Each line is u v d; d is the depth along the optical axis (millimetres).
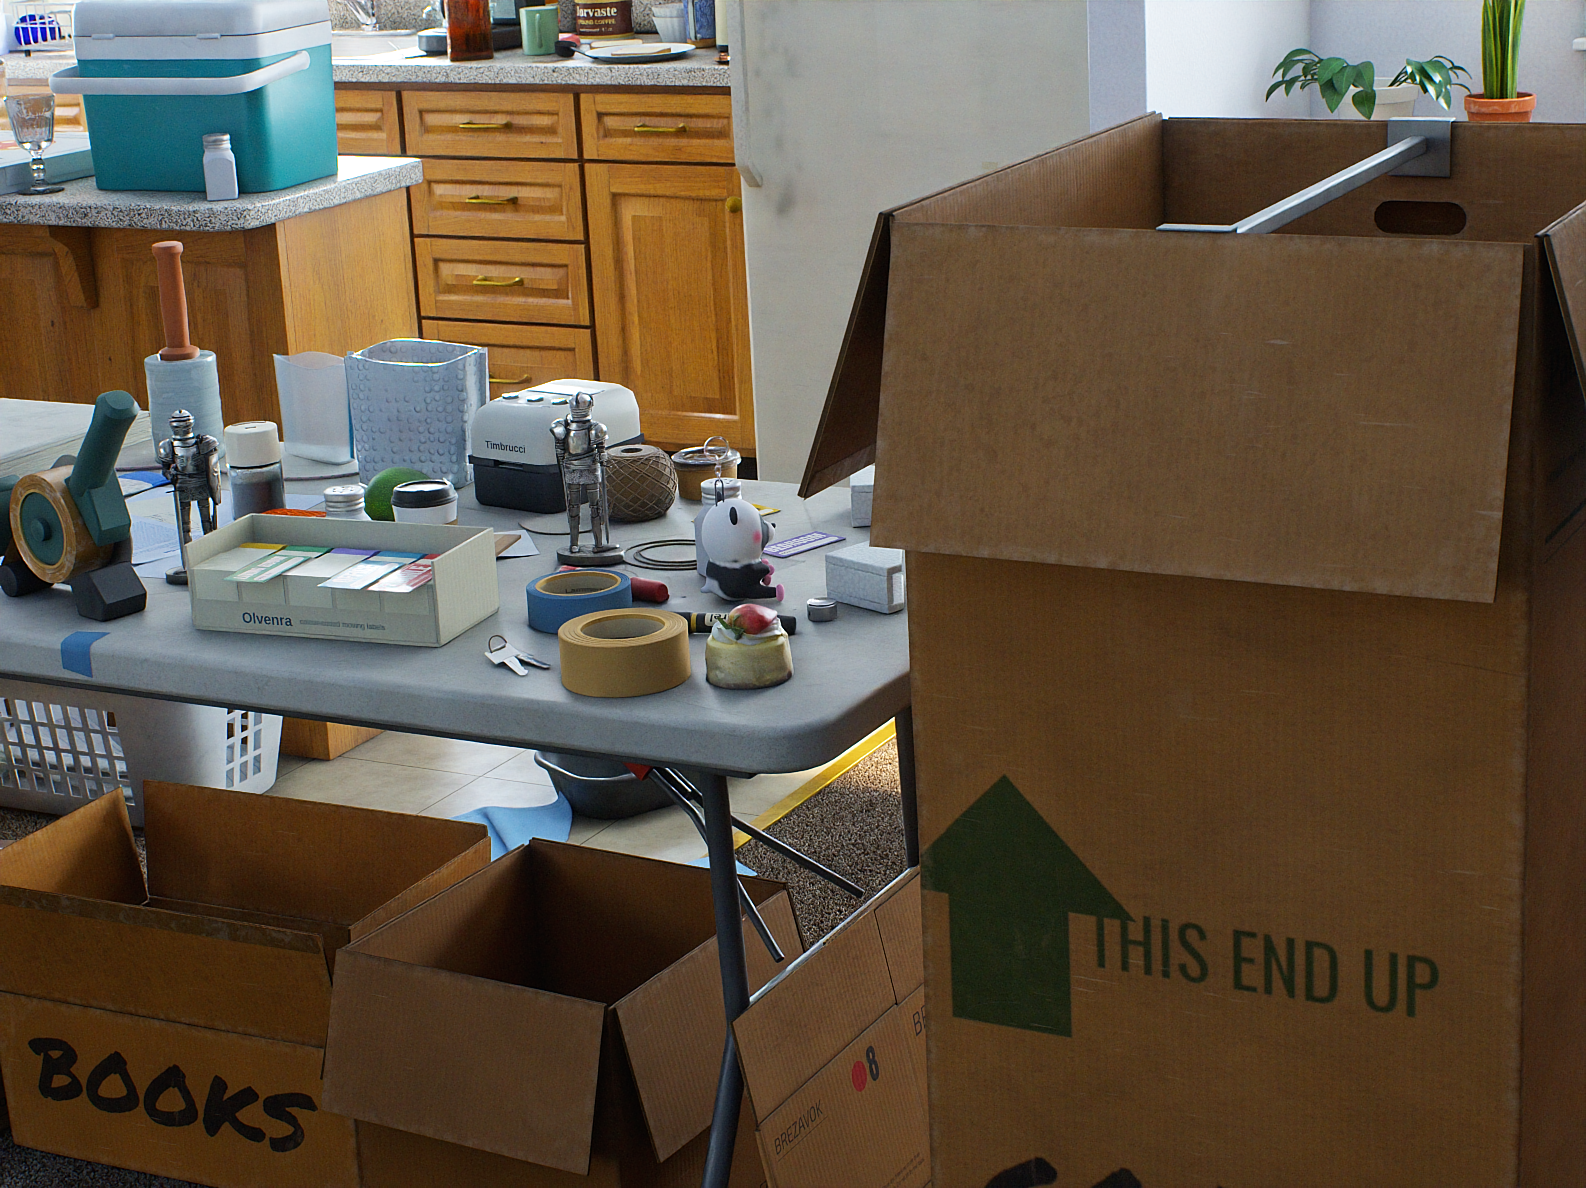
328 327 4600
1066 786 2445
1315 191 2487
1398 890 2330
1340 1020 2385
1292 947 2387
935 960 2556
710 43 6185
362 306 4674
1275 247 2221
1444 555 2165
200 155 4497
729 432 6084
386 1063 3007
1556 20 5666
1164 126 2885
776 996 2818
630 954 3289
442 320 6358
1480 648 2243
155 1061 3307
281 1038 3213
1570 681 2350
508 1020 2931
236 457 3187
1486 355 2148
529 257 6196
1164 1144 2496
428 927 3172
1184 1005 2450
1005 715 2454
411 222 6334
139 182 4561
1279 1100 2432
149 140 4529
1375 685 2291
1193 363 2253
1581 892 2457
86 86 4470
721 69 5832
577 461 2970
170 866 3621
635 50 6051
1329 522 2205
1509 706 2245
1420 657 2267
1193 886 2415
